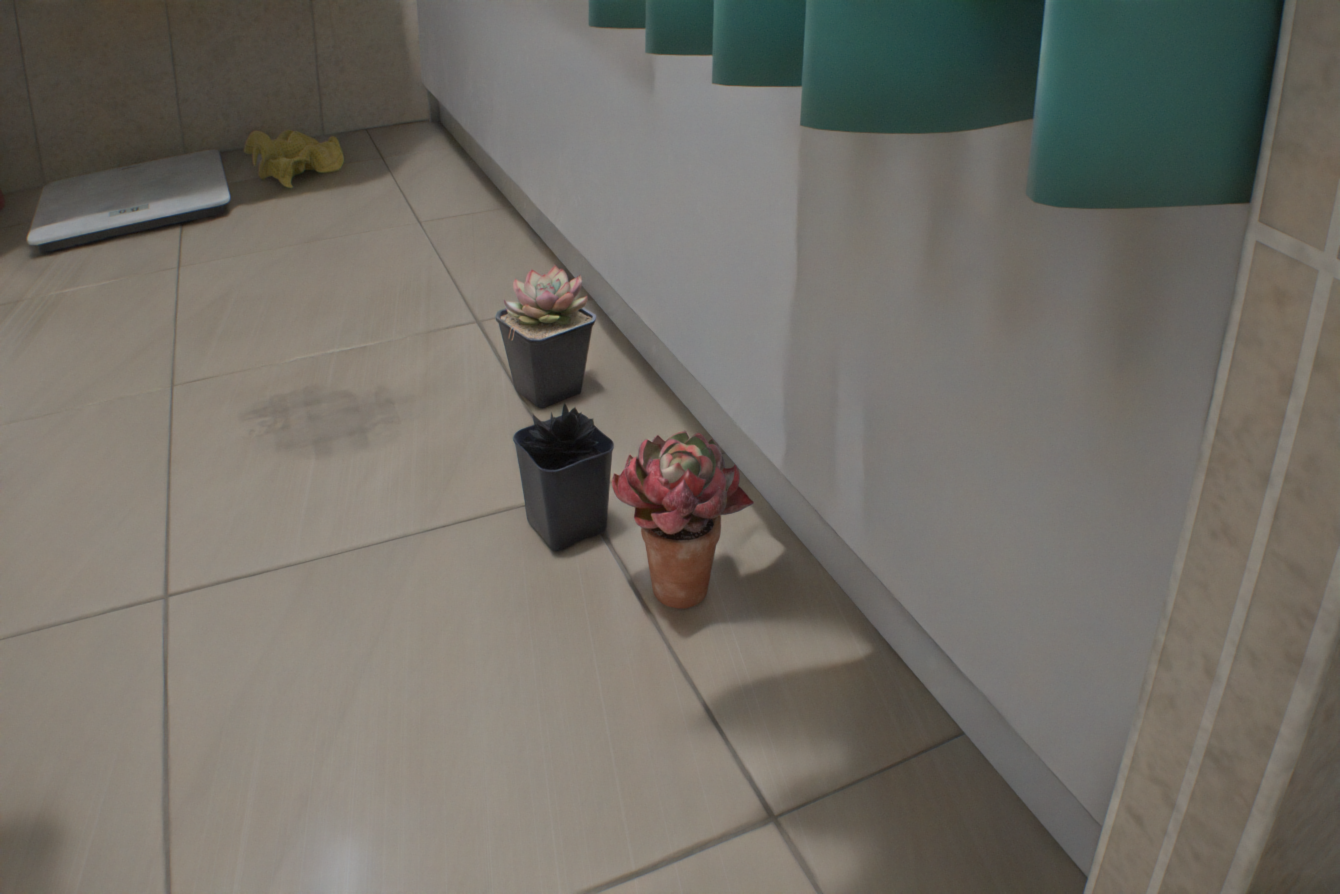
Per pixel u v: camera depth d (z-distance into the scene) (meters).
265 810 0.543
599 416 0.917
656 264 0.870
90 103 1.545
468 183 1.494
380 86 1.755
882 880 0.514
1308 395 0.252
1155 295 0.384
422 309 1.110
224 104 1.647
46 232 1.280
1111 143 0.253
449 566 0.733
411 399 0.940
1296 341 0.253
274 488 0.813
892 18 0.293
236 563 0.729
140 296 1.151
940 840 0.534
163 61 1.575
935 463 0.542
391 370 0.989
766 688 0.634
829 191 0.598
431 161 1.593
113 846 0.513
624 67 0.867
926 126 0.308
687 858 0.528
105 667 0.630
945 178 0.496
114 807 0.535
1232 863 0.297
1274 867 0.307
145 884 0.495
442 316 1.095
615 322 1.075
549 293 0.891
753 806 0.557
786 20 0.352
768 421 0.720
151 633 0.661
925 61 0.300
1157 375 0.389
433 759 0.581
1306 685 0.264
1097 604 0.441
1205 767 0.303
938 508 0.546
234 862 0.512
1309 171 0.240
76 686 0.614
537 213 1.292
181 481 0.819
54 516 0.772
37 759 0.559
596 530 0.763
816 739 0.598
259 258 1.247
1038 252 0.443
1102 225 0.404
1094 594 0.442
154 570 0.718
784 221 0.654
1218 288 0.354
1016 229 0.454
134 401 0.935
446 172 1.542
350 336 1.053
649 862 0.525
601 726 0.607
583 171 1.012
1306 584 0.260
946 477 0.535
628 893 0.509
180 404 0.930
